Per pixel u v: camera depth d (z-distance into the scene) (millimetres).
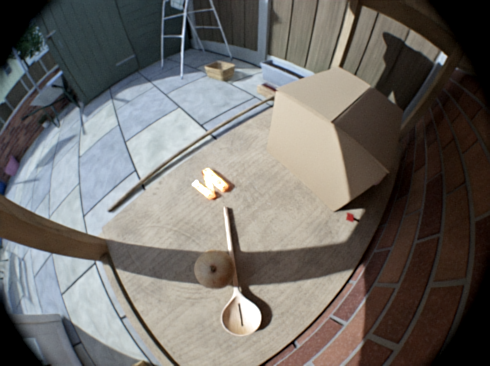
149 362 314
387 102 304
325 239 354
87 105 1291
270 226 378
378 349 86
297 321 265
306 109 268
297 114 295
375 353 83
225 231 376
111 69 1257
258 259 342
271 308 286
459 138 129
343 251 335
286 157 422
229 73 1180
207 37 1466
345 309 237
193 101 1005
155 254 347
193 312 283
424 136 358
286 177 440
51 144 1028
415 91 426
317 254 338
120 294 297
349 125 238
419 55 269
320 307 275
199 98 1019
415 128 489
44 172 818
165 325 262
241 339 251
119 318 402
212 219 390
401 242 233
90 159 817
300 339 252
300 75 950
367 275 270
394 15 163
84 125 1054
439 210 153
